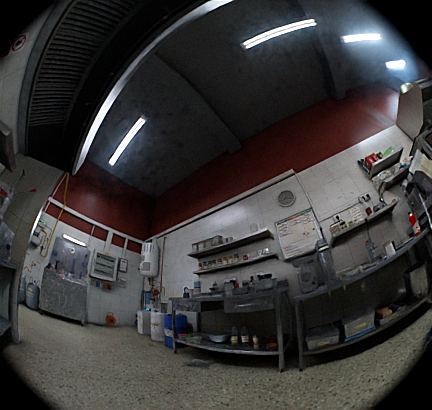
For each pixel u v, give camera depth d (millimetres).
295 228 1734
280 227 1880
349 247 1176
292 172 2073
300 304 1271
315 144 2006
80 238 2420
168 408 262
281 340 821
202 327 1850
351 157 1485
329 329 755
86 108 804
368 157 1116
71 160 1168
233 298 1270
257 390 449
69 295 1453
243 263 2002
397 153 784
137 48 501
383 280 700
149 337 1880
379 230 952
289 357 851
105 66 586
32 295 852
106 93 692
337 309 954
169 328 1700
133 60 550
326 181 1680
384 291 631
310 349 647
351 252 1136
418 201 418
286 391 344
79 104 797
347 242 1216
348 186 1424
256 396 378
